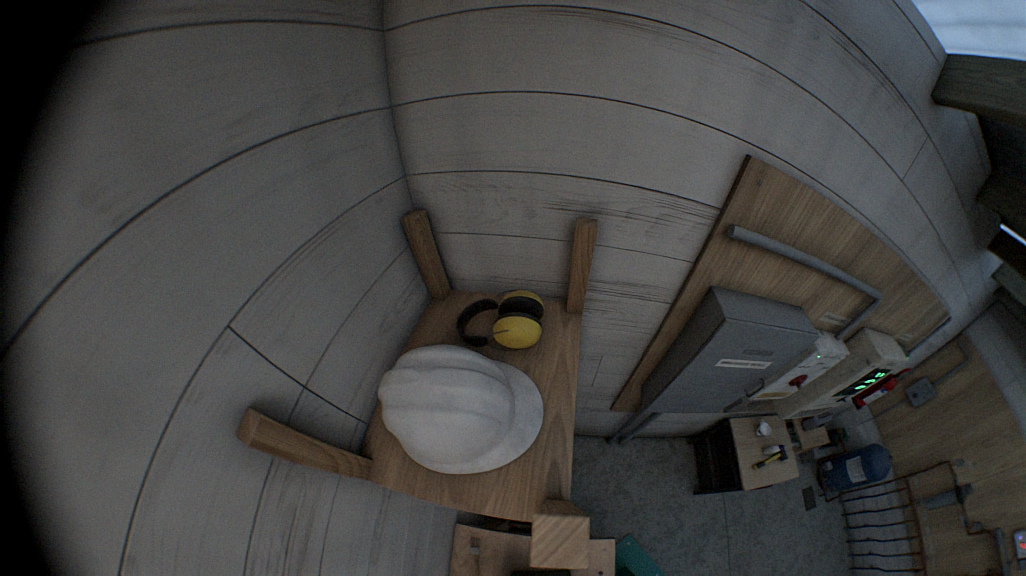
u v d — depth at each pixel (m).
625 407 1.177
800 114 0.220
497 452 0.324
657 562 1.195
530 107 0.268
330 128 0.140
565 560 0.111
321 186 0.166
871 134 0.189
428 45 0.159
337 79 0.106
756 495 1.547
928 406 0.832
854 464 1.257
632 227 0.442
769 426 1.274
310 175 0.143
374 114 0.197
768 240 0.374
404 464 0.288
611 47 0.196
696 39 0.171
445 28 0.144
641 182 0.369
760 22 0.124
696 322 0.580
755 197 0.345
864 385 0.707
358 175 0.223
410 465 0.290
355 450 0.270
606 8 0.148
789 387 0.792
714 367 0.604
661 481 1.611
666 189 0.375
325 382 0.223
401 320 0.417
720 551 1.241
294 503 0.124
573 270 0.460
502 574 0.547
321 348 0.217
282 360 0.151
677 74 0.220
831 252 0.404
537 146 0.320
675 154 0.323
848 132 0.208
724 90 0.226
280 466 0.122
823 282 0.479
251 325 0.106
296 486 0.137
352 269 0.265
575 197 0.396
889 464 0.967
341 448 0.222
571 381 0.446
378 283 0.332
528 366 0.452
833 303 0.536
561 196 0.395
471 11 0.132
